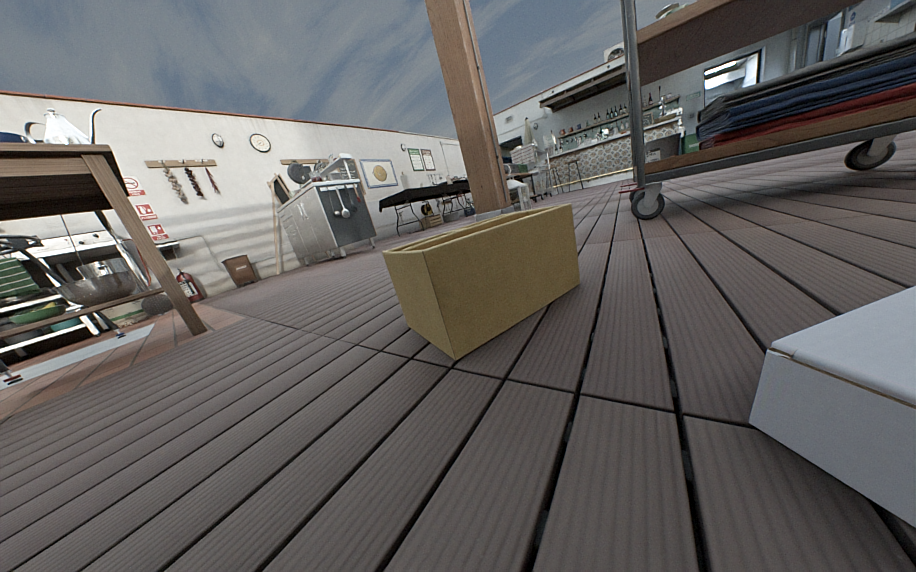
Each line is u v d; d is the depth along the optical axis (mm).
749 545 100
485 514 143
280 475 207
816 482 112
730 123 625
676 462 141
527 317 377
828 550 91
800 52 4234
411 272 326
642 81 899
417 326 406
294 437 250
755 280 298
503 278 335
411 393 277
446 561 126
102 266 864
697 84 5208
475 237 301
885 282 227
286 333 618
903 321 113
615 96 6132
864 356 103
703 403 170
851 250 299
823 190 606
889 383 90
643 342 251
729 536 105
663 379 201
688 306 288
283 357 472
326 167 2955
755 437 139
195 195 3133
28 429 437
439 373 300
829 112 531
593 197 2270
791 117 568
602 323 306
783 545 97
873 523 94
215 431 289
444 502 156
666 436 157
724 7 517
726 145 601
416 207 6638
